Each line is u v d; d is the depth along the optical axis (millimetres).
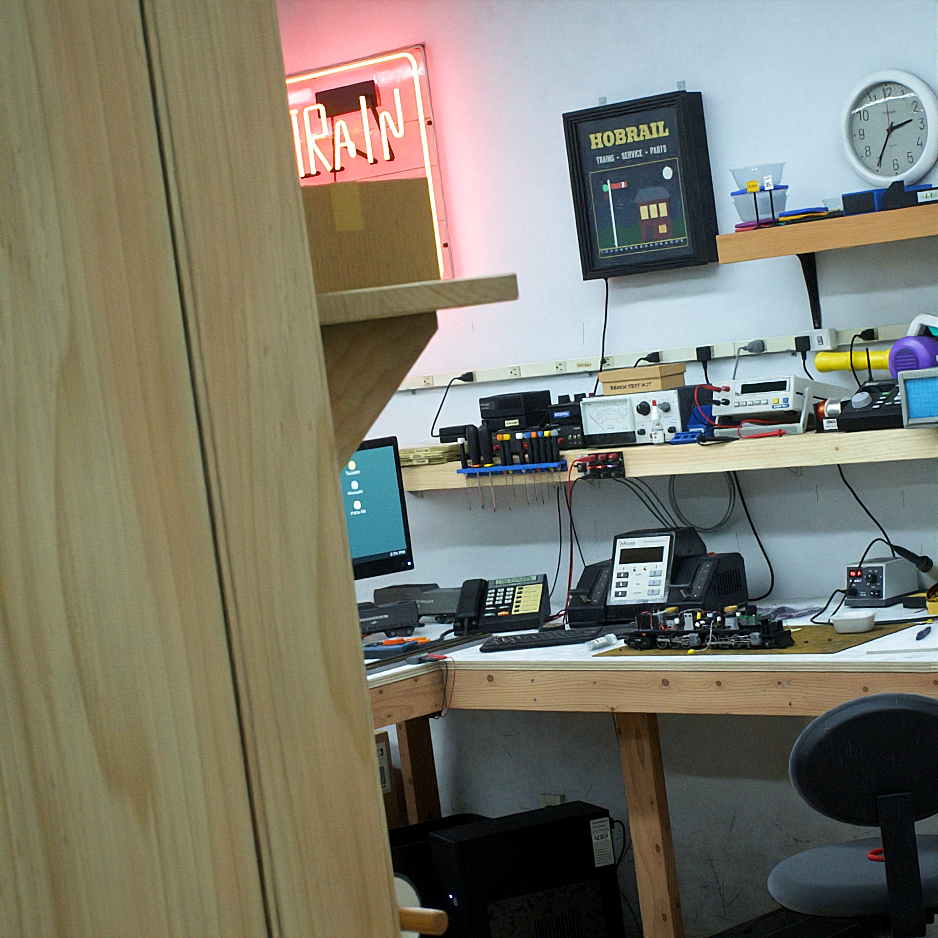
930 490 5508
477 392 6392
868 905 4602
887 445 5202
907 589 5494
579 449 5915
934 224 5113
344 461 1595
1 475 1336
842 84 5520
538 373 6216
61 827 1352
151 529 1407
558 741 6366
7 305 1344
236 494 1448
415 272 1644
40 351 1358
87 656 1371
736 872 6028
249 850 1447
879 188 5491
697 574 5606
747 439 5485
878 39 5442
